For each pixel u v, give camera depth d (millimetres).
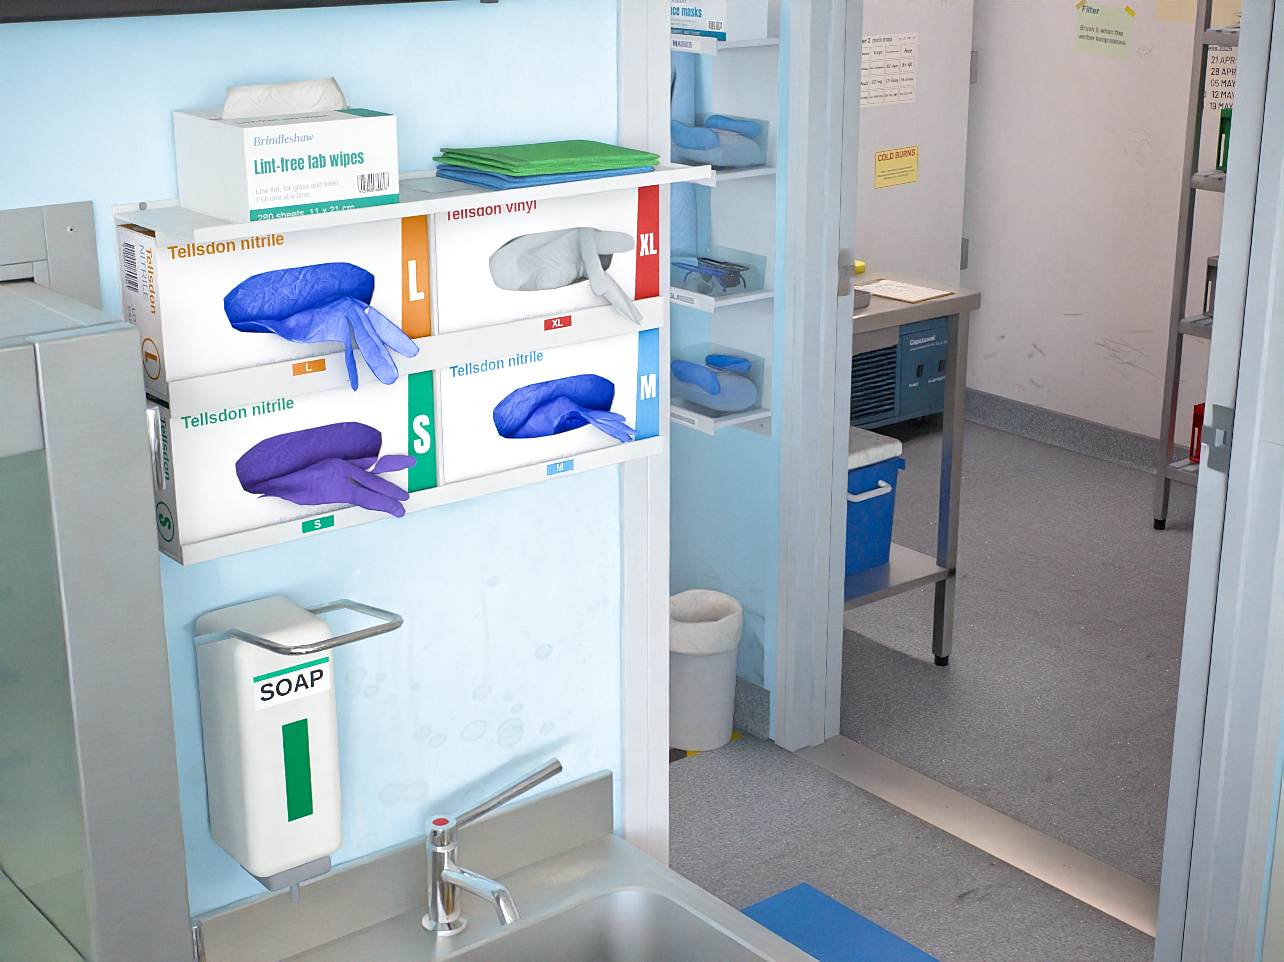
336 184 1434
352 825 1761
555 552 1836
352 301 1528
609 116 1751
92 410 1287
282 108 1452
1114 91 5761
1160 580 5020
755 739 4108
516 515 1795
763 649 4072
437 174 1642
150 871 1403
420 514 1725
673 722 4044
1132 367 5909
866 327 4015
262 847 1590
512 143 1690
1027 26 5974
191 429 1477
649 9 1738
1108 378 5992
